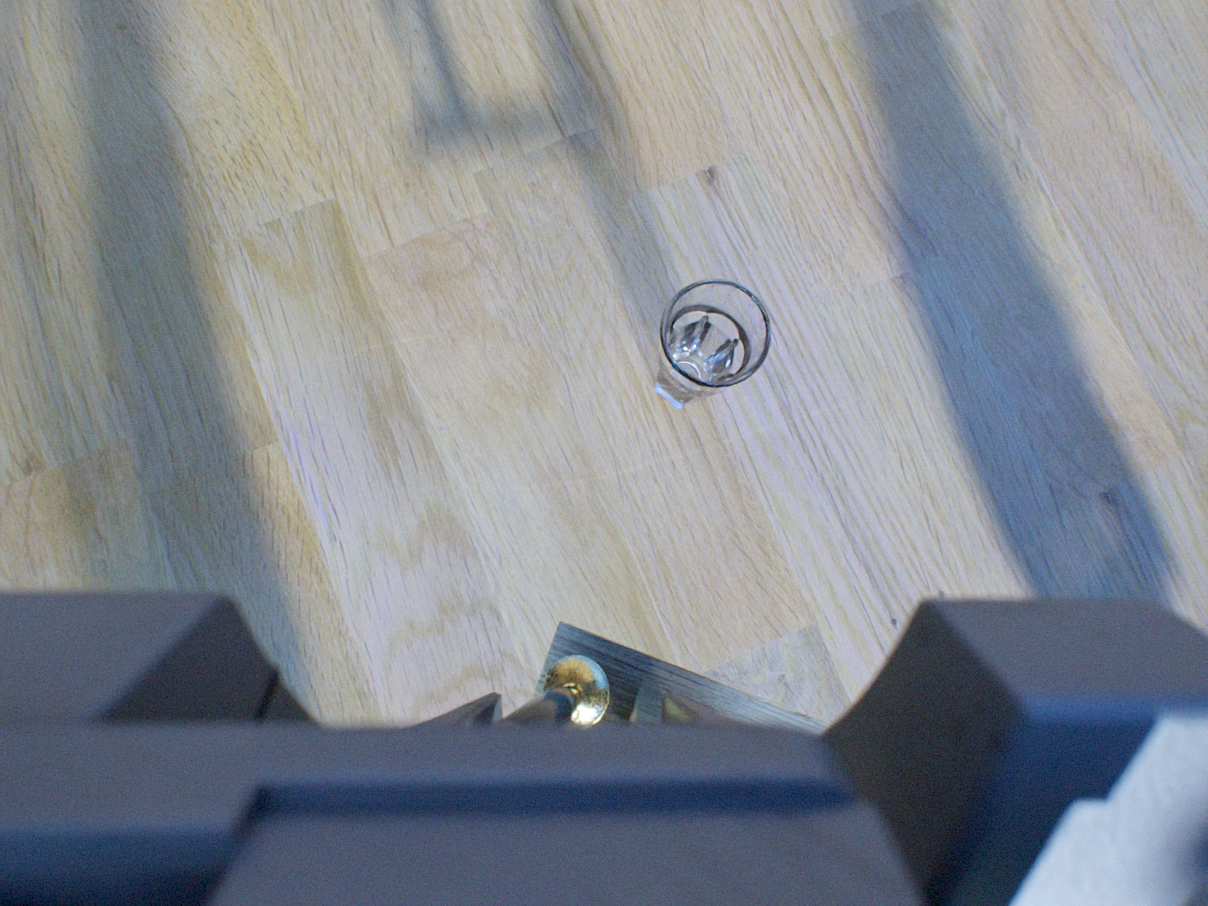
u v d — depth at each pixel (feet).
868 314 1.036
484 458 0.996
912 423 1.017
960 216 1.059
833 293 1.039
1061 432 1.021
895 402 1.021
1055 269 1.052
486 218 1.040
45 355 0.999
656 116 1.067
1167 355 1.040
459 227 1.037
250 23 1.070
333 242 1.030
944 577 0.991
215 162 1.041
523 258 1.034
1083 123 1.083
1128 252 1.059
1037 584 0.993
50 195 1.028
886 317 1.036
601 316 1.026
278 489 0.983
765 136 1.067
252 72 1.060
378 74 1.064
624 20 1.086
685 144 1.063
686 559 0.985
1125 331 1.043
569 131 1.061
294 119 1.052
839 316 1.035
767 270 1.041
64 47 1.057
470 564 0.977
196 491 0.980
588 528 0.987
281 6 1.074
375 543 0.977
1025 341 1.037
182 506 0.977
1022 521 1.004
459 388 1.007
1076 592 0.993
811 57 1.086
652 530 0.989
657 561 0.984
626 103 1.069
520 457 0.997
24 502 0.972
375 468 0.990
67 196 1.028
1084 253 1.057
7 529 0.967
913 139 1.073
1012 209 1.063
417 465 0.992
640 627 0.972
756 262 1.042
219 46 1.064
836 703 0.966
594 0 1.089
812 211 1.054
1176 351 1.041
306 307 1.017
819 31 1.092
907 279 1.045
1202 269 1.058
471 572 0.975
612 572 0.980
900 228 1.054
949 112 1.080
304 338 1.011
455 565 0.976
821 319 1.034
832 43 1.090
